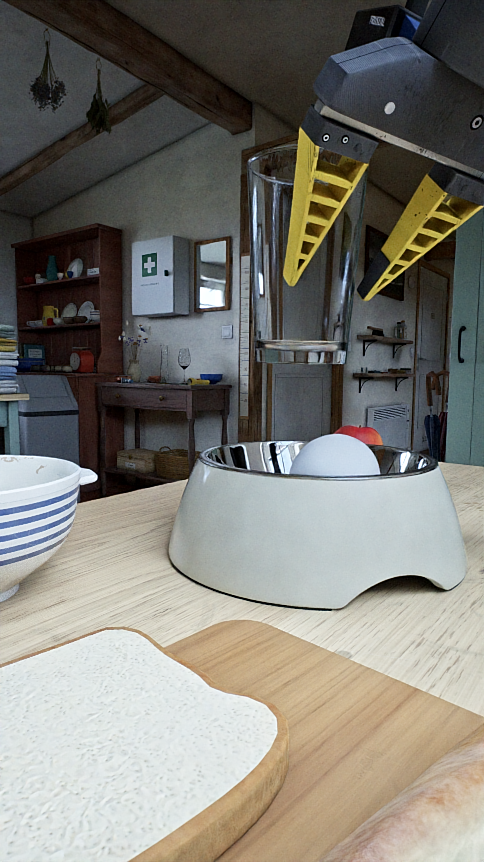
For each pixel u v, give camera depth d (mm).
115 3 2396
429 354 6102
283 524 315
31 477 379
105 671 186
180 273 3611
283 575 309
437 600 320
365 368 4768
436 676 240
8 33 2533
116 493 3897
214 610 304
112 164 3891
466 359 2159
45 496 289
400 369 5327
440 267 6198
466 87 281
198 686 178
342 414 4472
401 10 303
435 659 254
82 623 287
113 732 155
